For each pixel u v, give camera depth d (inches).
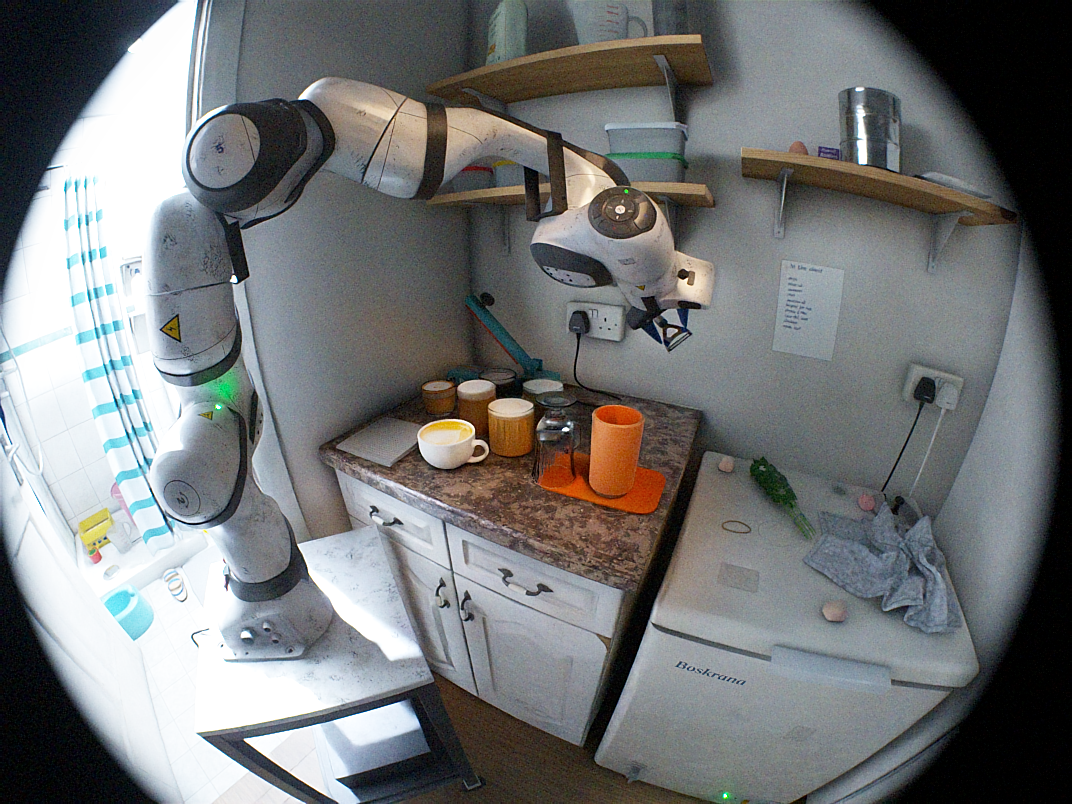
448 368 45.17
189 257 11.06
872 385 27.24
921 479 26.45
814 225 25.48
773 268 28.89
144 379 66.59
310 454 30.81
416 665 19.10
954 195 13.38
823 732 16.70
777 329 30.63
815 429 31.63
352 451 29.79
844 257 25.05
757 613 17.99
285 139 9.88
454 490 25.84
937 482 25.42
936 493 25.70
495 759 34.88
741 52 21.75
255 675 16.58
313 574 24.80
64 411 48.57
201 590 52.51
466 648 33.18
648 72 24.15
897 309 23.79
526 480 26.92
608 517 23.17
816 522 24.17
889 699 13.45
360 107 11.29
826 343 28.56
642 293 18.45
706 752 23.19
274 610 17.71
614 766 31.30
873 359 26.50
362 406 35.15
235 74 15.39
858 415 28.82
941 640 12.45
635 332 37.93
